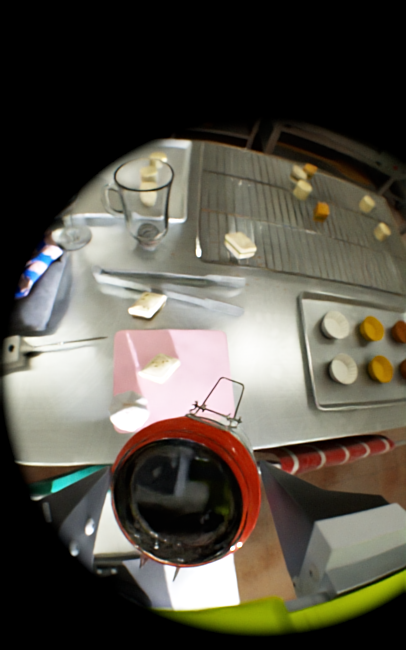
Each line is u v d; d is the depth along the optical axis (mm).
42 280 267
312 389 414
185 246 397
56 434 270
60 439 270
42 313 270
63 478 387
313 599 58
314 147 1859
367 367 469
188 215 415
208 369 358
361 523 71
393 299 557
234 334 388
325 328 432
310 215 531
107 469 103
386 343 506
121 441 296
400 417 471
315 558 69
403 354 518
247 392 372
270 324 417
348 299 480
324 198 571
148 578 236
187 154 446
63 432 274
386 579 60
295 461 435
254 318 409
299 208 524
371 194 644
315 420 401
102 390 303
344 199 576
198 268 395
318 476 1286
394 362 501
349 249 546
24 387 266
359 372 459
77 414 285
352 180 1889
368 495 89
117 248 355
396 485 1455
